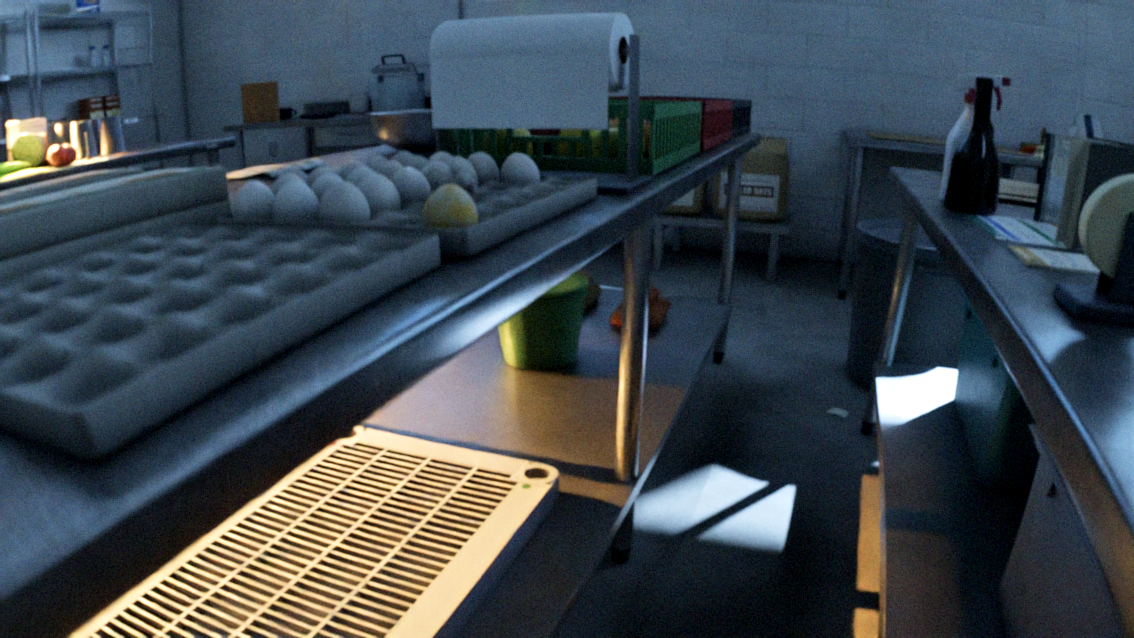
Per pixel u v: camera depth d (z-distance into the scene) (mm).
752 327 2661
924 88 3093
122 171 699
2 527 181
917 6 2916
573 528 1105
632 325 1099
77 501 201
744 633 1129
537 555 1036
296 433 288
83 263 449
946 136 3158
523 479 1147
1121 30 2551
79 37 3625
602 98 765
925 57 3021
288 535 988
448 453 1227
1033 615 705
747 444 1799
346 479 1147
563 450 1351
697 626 1154
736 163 2018
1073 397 354
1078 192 728
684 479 1642
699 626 1154
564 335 1689
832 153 3411
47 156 1846
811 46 3202
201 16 4311
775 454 1745
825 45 3175
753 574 1291
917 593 903
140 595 807
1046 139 881
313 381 303
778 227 3258
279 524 1026
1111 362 403
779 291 3120
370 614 821
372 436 1282
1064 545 661
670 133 1011
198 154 4845
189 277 426
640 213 780
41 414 222
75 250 506
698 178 1100
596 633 1144
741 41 3312
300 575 887
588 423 1459
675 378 1676
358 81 4138
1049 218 920
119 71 4028
